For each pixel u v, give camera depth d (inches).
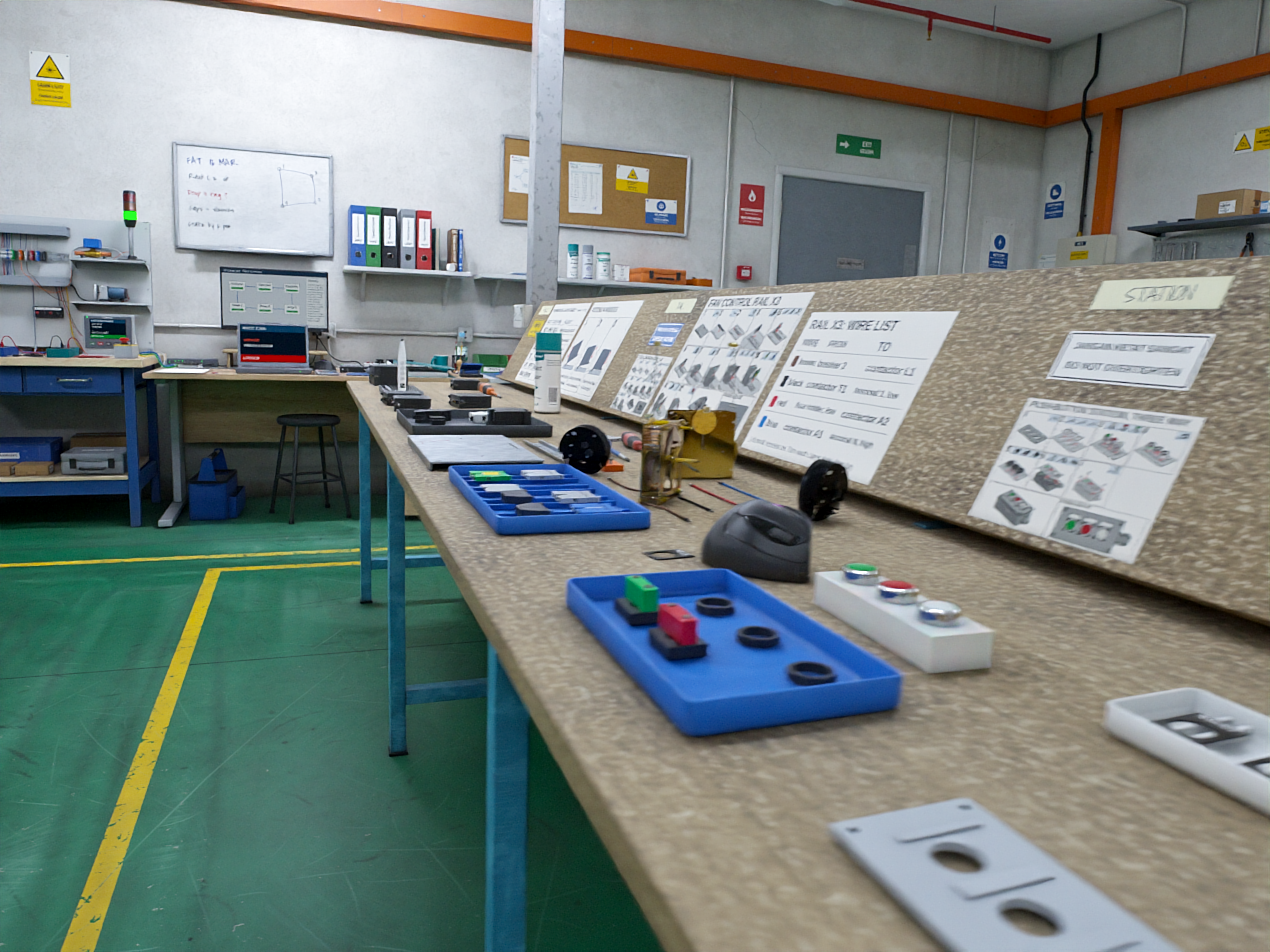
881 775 17.14
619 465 52.81
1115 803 16.32
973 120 245.66
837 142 231.73
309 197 189.02
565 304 116.09
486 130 200.19
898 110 236.74
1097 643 25.32
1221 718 19.36
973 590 30.37
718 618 25.95
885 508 44.68
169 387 175.18
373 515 181.77
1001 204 253.53
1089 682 22.31
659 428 42.84
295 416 174.42
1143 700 19.70
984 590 30.42
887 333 49.50
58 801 70.68
